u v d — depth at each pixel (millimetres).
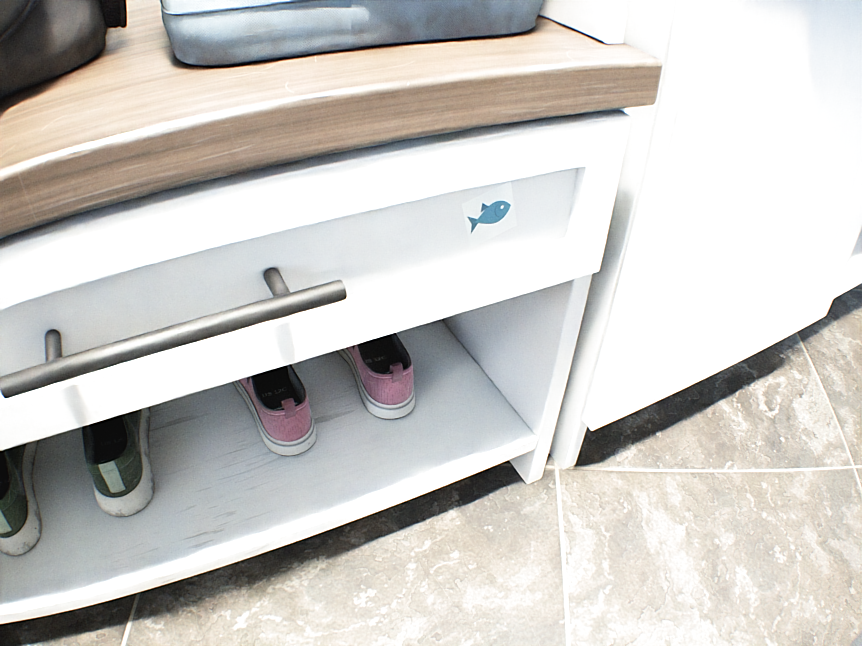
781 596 569
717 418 769
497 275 440
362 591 588
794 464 708
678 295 578
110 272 307
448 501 673
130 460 529
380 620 566
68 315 317
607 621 565
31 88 336
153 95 307
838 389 809
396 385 625
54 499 549
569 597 587
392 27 358
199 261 338
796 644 520
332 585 592
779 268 653
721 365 700
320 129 314
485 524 651
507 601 584
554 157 399
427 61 347
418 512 661
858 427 751
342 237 373
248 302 369
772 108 482
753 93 459
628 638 550
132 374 350
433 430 643
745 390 807
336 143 323
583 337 605
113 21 359
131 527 536
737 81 442
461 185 379
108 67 353
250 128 297
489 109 352
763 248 608
